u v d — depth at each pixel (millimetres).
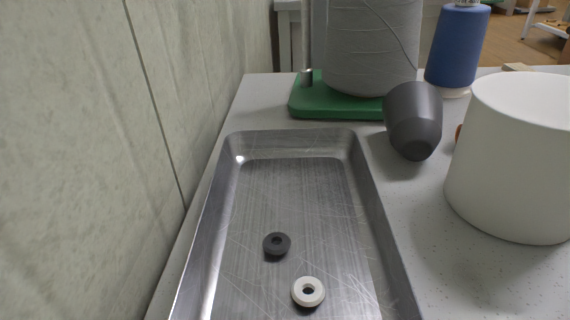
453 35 362
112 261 186
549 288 183
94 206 171
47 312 139
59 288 146
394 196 253
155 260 240
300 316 175
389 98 305
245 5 640
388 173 278
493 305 177
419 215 235
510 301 178
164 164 258
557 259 199
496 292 183
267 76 485
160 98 252
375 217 217
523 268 195
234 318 176
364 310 176
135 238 212
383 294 182
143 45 226
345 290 187
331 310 177
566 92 200
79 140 160
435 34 384
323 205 246
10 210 122
